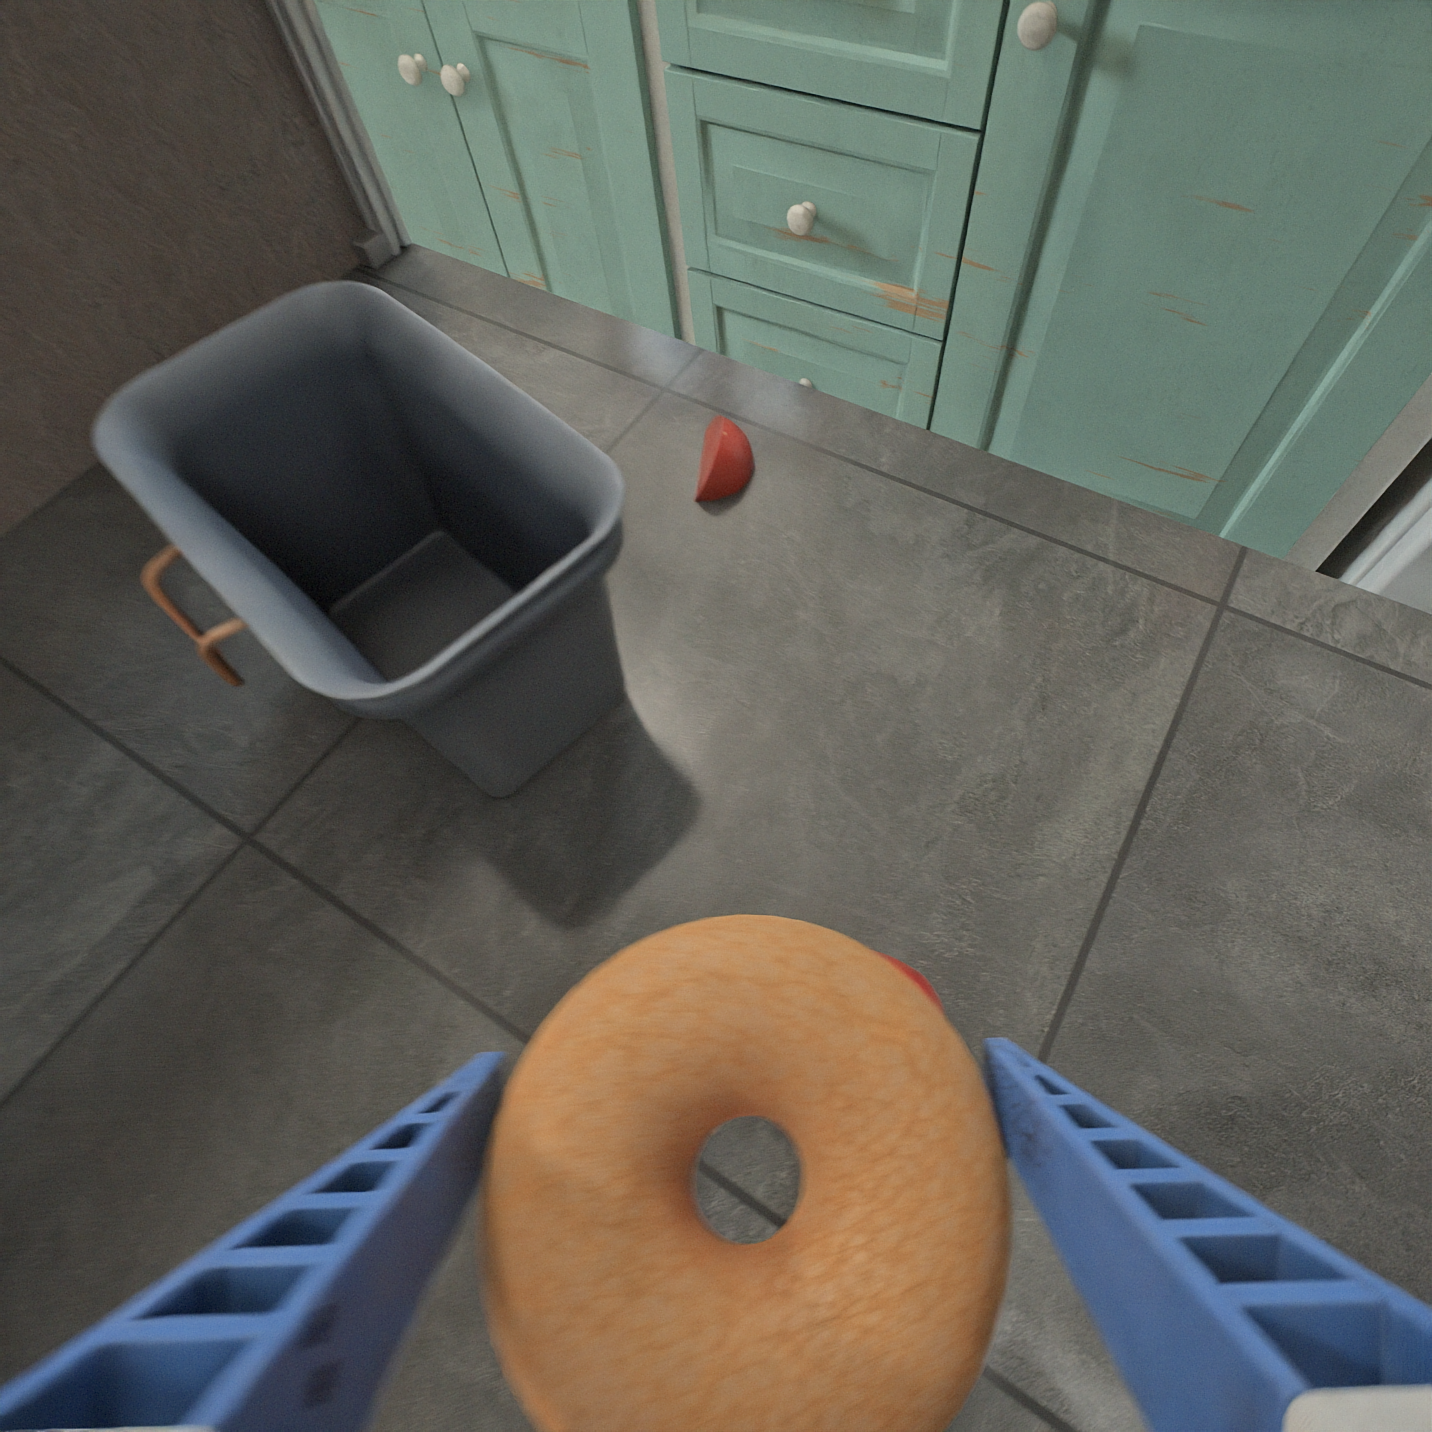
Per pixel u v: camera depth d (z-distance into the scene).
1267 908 0.345
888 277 1.030
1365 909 0.343
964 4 0.765
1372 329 0.806
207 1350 0.081
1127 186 0.816
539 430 0.316
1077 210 0.857
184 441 0.349
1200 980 0.332
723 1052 0.140
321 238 0.581
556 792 0.388
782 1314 0.129
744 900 0.358
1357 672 0.399
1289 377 0.882
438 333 0.341
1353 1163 0.298
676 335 1.287
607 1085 0.135
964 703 0.401
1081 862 0.359
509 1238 0.128
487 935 0.356
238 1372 0.076
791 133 0.941
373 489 0.424
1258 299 0.836
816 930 0.155
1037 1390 0.271
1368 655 0.403
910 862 0.363
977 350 1.039
